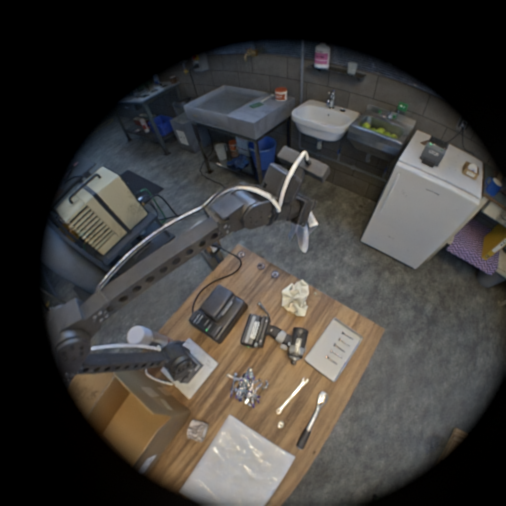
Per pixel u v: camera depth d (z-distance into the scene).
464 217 1.220
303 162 0.449
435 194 1.235
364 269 1.901
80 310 0.298
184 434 0.684
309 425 0.680
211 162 2.679
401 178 1.296
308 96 1.761
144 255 1.835
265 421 0.705
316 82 1.617
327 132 1.571
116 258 1.833
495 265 1.469
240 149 2.416
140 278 0.328
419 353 1.556
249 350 0.818
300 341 0.767
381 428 1.338
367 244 2.024
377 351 1.579
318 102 1.733
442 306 1.720
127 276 0.330
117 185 1.337
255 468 0.636
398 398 1.421
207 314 0.792
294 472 0.628
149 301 1.810
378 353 1.572
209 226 0.377
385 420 1.360
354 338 0.827
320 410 0.717
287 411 0.718
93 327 0.316
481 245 1.556
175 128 2.555
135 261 1.810
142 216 1.641
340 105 1.679
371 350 0.805
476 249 1.539
